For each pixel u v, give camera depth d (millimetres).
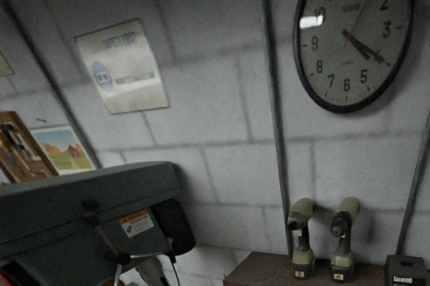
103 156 885
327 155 625
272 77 542
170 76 630
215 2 506
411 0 394
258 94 589
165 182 749
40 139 929
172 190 782
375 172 613
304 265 701
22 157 1008
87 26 619
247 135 661
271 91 557
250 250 943
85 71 699
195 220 938
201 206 882
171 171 766
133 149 820
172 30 563
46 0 613
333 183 667
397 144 559
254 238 896
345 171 636
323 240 799
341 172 641
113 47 629
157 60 616
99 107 760
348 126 569
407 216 636
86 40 641
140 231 716
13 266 487
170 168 760
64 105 784
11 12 651
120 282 1284
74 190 526
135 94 691
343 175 644
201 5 517
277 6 479
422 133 531
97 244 608
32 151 963
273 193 749
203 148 730
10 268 483
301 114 585
